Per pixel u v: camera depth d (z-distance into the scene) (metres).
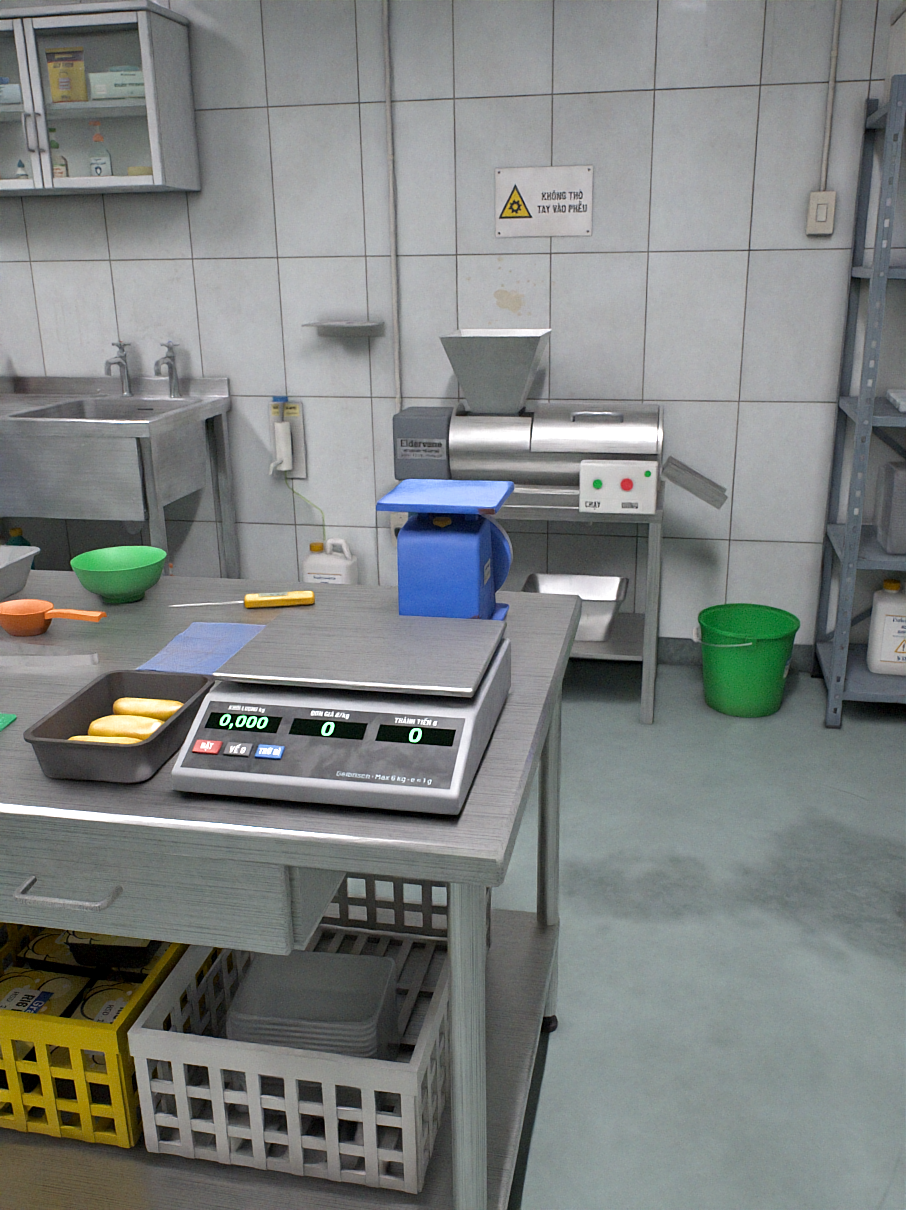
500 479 3.154
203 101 3.355
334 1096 1.285
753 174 3.112
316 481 3.682
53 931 1.745
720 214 3.164
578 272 3.295
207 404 3.469
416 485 1.556
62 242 3.592
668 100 3.095
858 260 3.117
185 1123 1.348
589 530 3.545
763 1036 1.902
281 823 1.028
